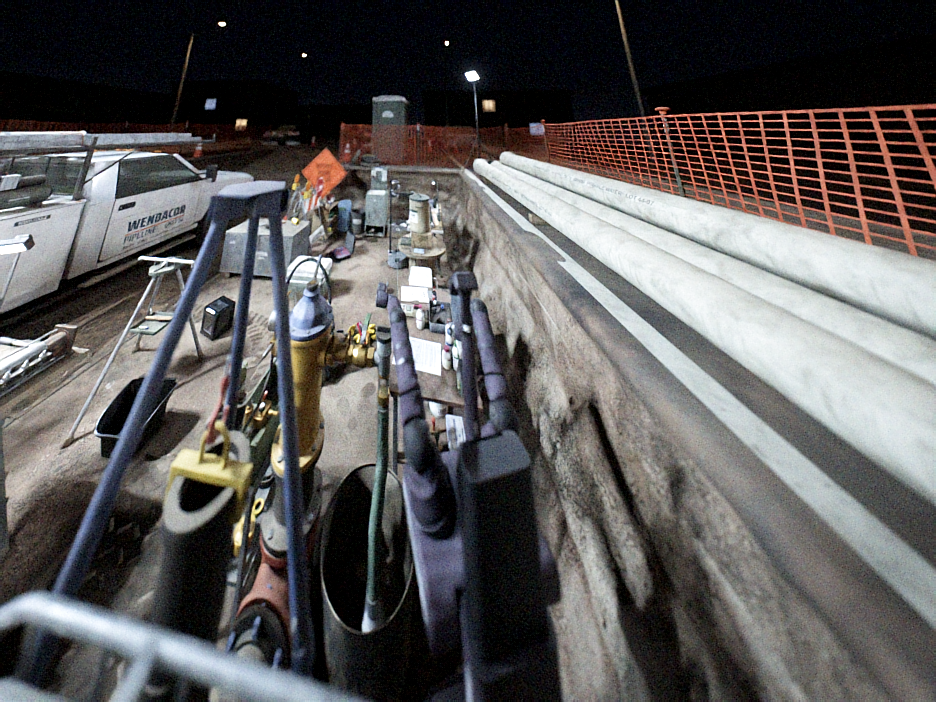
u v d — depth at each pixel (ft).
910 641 1.778
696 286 3.697
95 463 5.795
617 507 3.645
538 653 2.226
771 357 2.872
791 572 2.138
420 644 3.875
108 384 7.470
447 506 2.863
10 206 8.630
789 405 3.190
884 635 1.806
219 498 2.478
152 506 5.134
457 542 2.726
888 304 3.047
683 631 2.851
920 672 1.693
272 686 1.419
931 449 2.057
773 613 2.269
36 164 11.151
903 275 2.998
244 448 2.833
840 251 3.431
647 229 5.661
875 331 2.948
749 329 3.078
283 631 3.426
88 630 1.577
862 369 2.445
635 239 4.972
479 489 2.403
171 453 5.923
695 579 2.792
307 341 4.333
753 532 2.354
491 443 2.693
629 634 3.167
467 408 2.986
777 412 3.100
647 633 3.074
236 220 20.205
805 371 2.649
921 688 1.667
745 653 2.424
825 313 3.247
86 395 7.192
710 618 2.654
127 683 1.431
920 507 2.404
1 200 8.414
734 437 2.819
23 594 4.280
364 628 3.708
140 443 5.958
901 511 2.369
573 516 4.156
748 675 2.396
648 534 3.236
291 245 12.275
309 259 8.707
